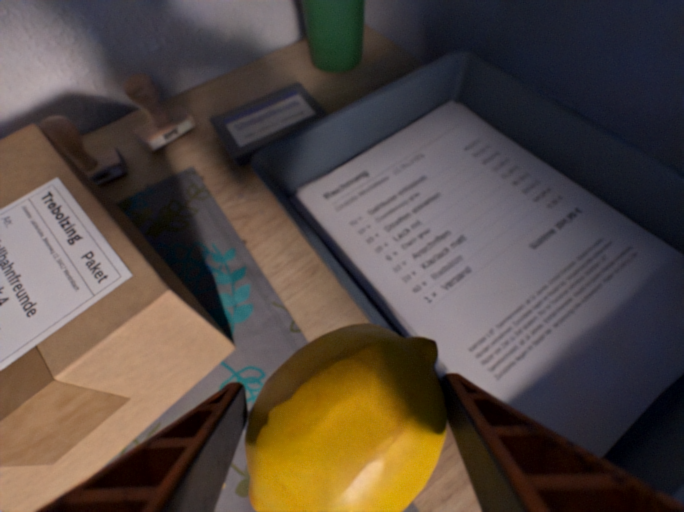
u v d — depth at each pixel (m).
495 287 0.276
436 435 0.094
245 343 0.274
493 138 0.355
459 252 0.293
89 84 0.395
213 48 0.443
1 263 0.191
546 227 0.300
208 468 0.082
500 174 0.332
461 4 0.630
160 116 0.373
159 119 0.374
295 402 0.092
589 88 0.624
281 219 0.333
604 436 0.222
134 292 0.177
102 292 0.178
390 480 0.086
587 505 0.062
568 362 0.245
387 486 0.086
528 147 0.347
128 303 0.175
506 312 0.265
